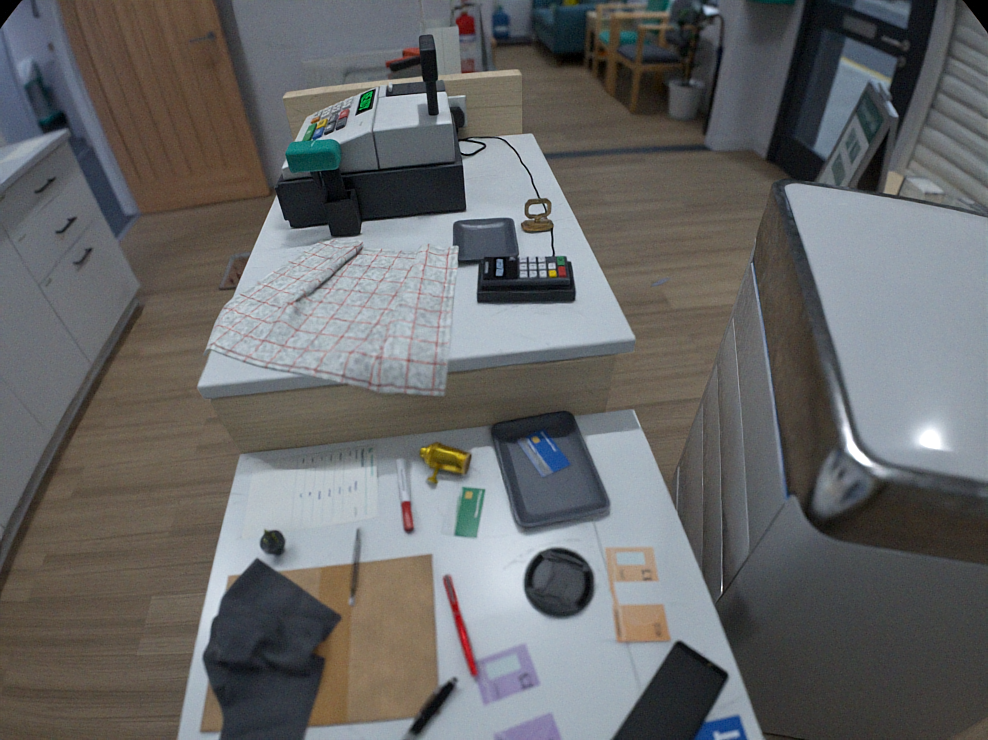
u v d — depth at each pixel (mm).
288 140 3279
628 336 818
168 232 3091
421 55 907
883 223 863
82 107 2803
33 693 1228
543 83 4986
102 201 3547
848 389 584
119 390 2092
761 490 768
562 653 639
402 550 747
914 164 2238
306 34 2860
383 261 996
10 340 1613
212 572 728
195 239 2998
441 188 1095
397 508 797
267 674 616
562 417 905
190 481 1751
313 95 1331
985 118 1790
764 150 3531
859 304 696
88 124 2880
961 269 759
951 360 610
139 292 2622
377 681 618
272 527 779
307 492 823
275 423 847
